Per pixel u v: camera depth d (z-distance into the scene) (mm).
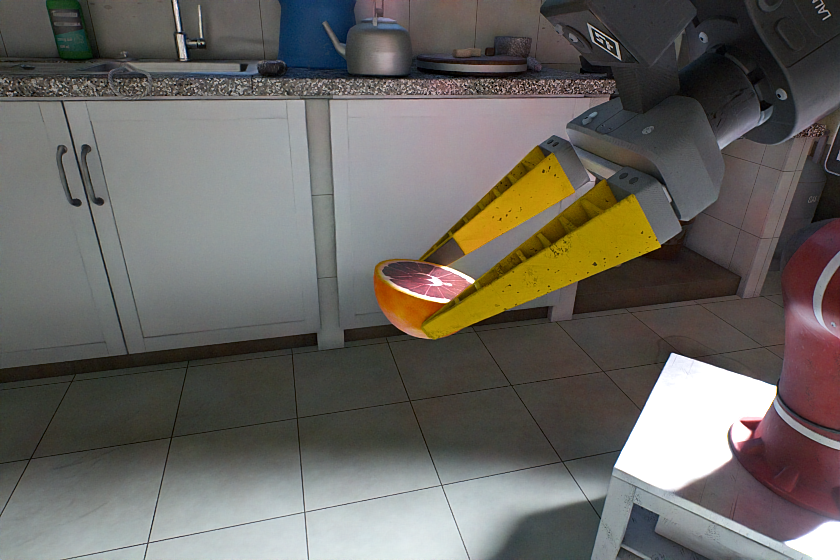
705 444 793
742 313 1939
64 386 1453
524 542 1054
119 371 1520
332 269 1536
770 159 1872
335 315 1604
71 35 1525
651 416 847
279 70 1298
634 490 742
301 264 1490
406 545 1040
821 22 245
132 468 1197
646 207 236
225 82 1234
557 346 1704
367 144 1402
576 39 279
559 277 257
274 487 1160
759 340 1771
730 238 2072
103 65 1494
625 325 1836
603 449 1292
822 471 693
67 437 1279
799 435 704
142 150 1266
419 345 1686
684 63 1868
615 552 799
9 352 1384
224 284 1464
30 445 1252
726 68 269
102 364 1507
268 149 1341
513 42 1759
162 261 1392
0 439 1267
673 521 723
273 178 1375
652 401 881
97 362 1501
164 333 1479
